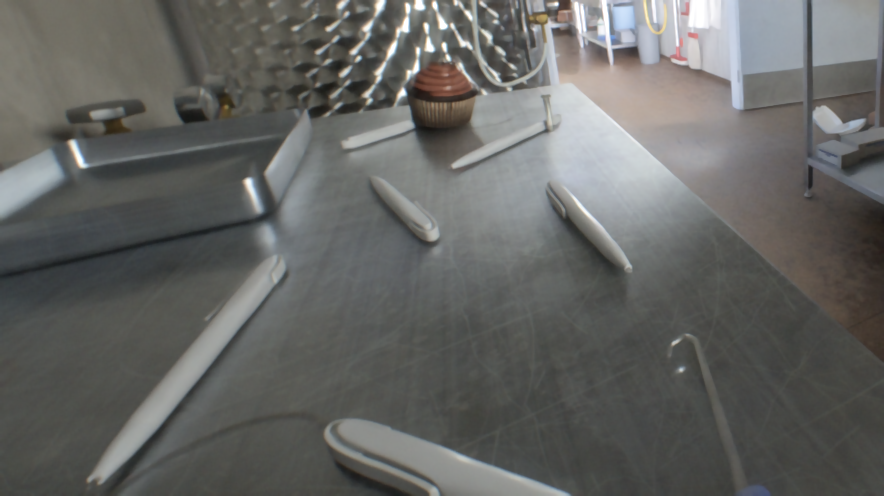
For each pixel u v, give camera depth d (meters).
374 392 0.197
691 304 0.242
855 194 2.313
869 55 3.946
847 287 1.663
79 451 0.176
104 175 0.423
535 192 0.368
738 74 3.600
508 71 1.114
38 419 0.189
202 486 0.162
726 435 0.162
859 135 2.274
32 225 0.283
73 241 0.293
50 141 0.662
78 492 0.162
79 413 0.192
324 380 0.203
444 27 0.986
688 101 3.959
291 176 0.397
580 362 0.208
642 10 6.137
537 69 1.102
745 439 0.173
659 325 0.228
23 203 0.368
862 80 3.980
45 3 0.701
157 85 0.913
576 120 0.537
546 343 0.220
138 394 0.200
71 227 0.291
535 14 1.077
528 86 1.179
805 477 0.159
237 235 0.320
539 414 0.185
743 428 0.177
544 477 0.162
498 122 0.539
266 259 0.272
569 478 0.161
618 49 6.513
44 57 0.680
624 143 0.463
